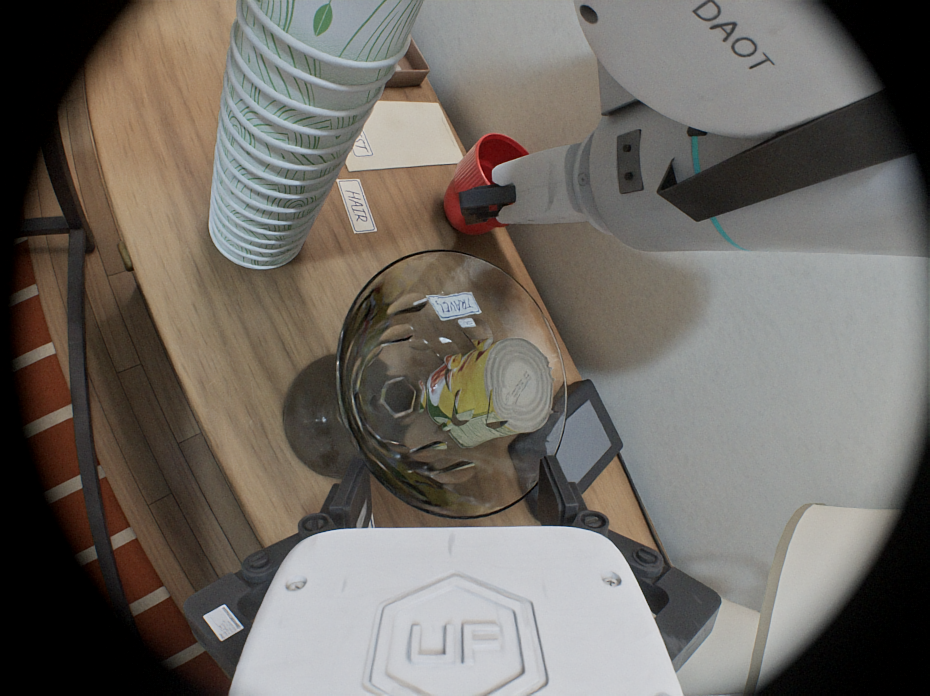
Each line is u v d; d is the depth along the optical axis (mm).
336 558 106
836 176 117
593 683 72
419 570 102
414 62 500
